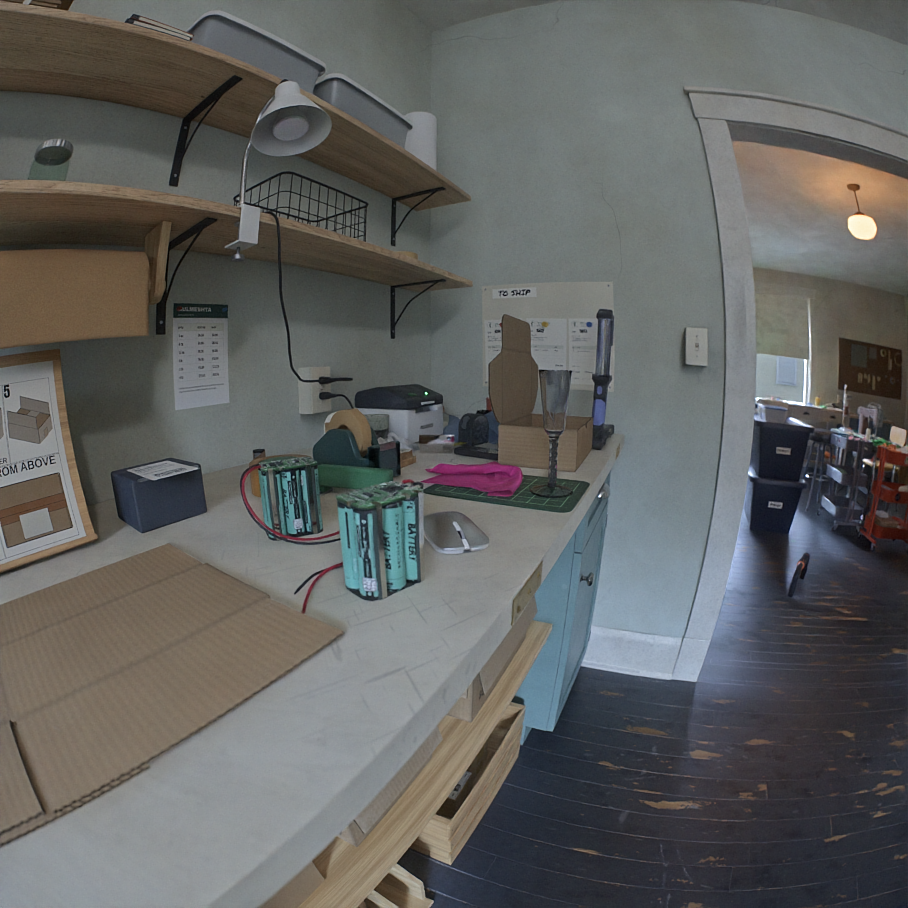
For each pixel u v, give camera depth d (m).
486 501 0.631
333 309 1.105
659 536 1.310
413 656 0.282
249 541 0.475
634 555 1.362
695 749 0.960
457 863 0.693
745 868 0.471
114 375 0.595
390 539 0.363
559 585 0.968
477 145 1.320
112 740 0.147
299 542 0.468
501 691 0.758
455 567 0.425
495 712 0.698
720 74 0.811
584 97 1.087
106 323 0.440
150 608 0.293
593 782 0.926
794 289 4.253
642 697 1.262
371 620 0.327
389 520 0.359
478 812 0.805
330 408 1.077
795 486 2.382
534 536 0.501
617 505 1.365
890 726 0.645
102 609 0.274
